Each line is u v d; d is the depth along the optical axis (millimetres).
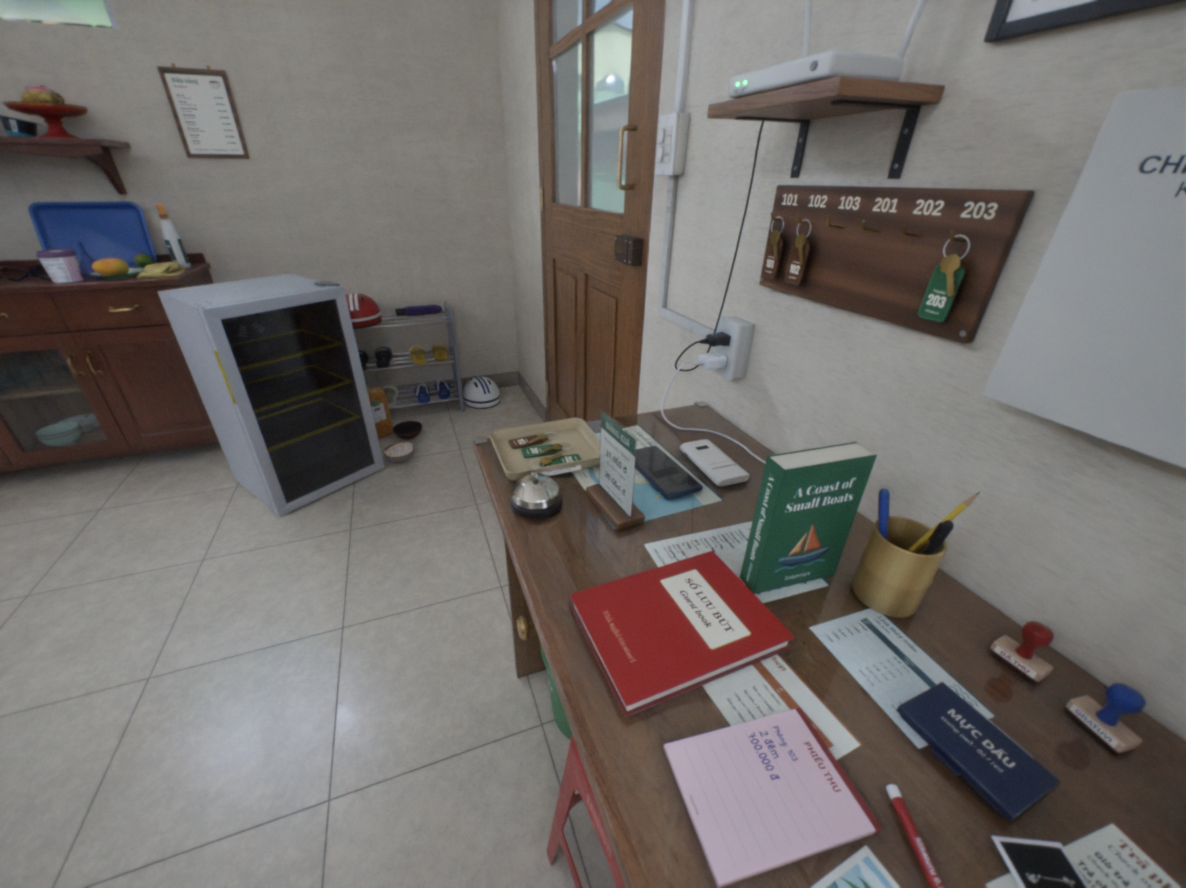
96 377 2048
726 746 448
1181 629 465
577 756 742
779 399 931
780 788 417
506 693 1299
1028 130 512
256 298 1693
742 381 1027
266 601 1577
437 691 1304
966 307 583
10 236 2074
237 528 1903
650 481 839
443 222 2625
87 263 2045
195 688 1309
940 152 595
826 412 828
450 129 2443
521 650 1287
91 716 1240
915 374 670
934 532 527
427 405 2930
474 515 1981
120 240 2176
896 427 710
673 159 1077
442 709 1260
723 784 420
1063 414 475
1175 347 399
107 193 2117
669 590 600
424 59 2282
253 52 2073
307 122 2240
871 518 777
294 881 952
